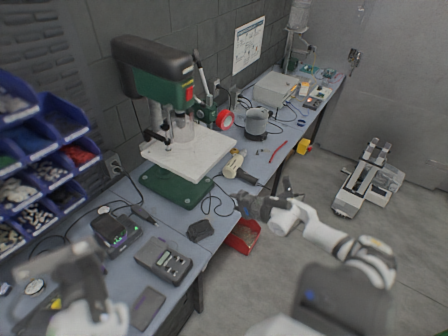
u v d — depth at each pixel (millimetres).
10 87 776
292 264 2018
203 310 1754
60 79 947
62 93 973
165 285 1044
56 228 1195
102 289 540
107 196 1339
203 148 1145
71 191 1034
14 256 1099
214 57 1710
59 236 1164
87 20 959
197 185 1383
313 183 2642
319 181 2667
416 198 2581
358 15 2177
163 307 988
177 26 1333
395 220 2377
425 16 1972
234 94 1876
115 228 1043
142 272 1076
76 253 520
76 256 519
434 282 1996
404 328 1762
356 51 2281
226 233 1230
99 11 981
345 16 2279
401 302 1874
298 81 2134
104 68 1087
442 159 2434
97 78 1078
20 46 822
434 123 2304
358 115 2596
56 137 820
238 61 1984
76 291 551
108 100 1164
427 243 2228
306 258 2061
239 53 1950
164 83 966
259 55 2249
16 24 800
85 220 1233
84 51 992
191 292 1537
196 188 1367
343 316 463
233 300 1809
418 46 2074
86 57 1007
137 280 1052
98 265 647
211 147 1154
